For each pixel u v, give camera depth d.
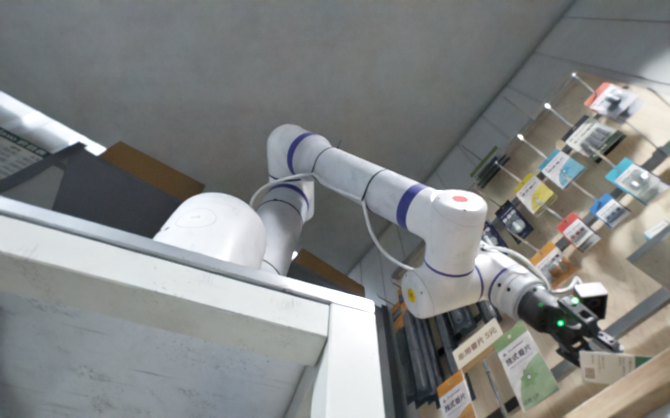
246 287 0.300
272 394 0.374
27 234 0.270
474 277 0.766
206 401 0.380
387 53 1.921
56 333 0.336
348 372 0.261
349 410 0.237
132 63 1.946
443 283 0.737
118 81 1.989
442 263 0.719
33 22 1.860
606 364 0.590
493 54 1.920
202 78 1.981
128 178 1.489
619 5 1.503
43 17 1.849
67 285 0.263
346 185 0.875
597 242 1.038
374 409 0.243
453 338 1.259
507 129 1.758
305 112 2.064
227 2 1.815
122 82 1.991
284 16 1.843
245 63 1.945
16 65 1.954
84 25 1.864
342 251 2.490
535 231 1.259
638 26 1.351
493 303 0.781
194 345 0.343
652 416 0.424
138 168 1.634
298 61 1.940
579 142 1.182
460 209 0.668
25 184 1.667
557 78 1.616
